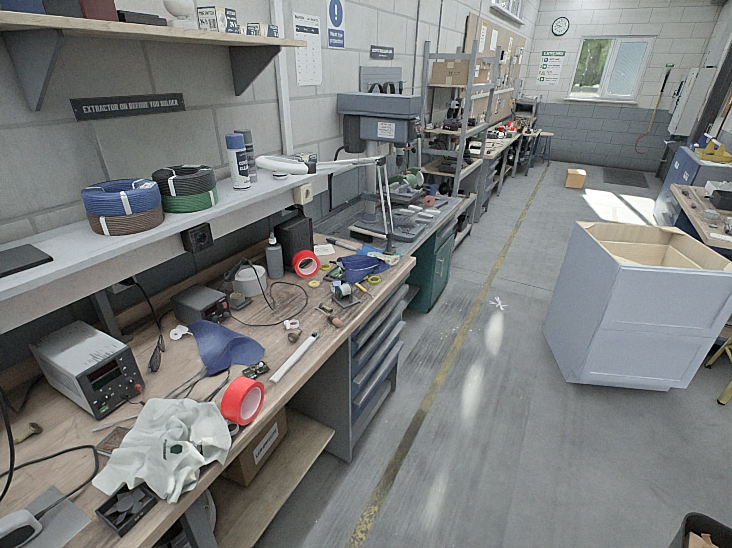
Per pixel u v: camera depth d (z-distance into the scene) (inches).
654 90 265.19
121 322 50.47
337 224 94.10
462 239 166.71
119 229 39.64
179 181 44.42
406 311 116.94
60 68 38.61
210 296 51.30
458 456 73.61
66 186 41.67
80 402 38.10
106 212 38.66
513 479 69.65
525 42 262.51
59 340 39.23
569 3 267.40
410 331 108.15
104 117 43.16
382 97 75.07
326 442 67.13
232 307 55.06
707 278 70.58
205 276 61.28
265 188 56.17
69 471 33.10
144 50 45.37
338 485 68.09
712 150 161.97
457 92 155.94
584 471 71.26
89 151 42.81
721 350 93.76
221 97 56.48
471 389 89.04
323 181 69.23
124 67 43.87
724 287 71.44
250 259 69.68
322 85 76.91
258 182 58.94
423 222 95.45
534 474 70.58
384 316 64.57
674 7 243.14
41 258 34.16
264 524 54.85
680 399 87.35
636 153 285.49
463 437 77.42
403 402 85.24
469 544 59.98
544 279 136.31
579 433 78.73
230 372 44.14
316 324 52.61
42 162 39.22
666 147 261.97
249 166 57.08
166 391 41.40
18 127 36.89
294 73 68.96
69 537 28.42
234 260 66.15
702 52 245.64
